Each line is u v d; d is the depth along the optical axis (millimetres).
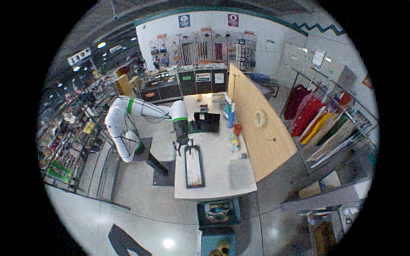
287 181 1370
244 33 2637
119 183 1423
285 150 390
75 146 576
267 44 2873
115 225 853
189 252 777
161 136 2140
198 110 1265
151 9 2865
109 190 1283
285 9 1843
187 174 775
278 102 2815
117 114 465
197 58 3535
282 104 2755
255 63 3547
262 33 2507
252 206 1220
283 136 405
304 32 1833
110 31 3263
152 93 2569
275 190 1318
